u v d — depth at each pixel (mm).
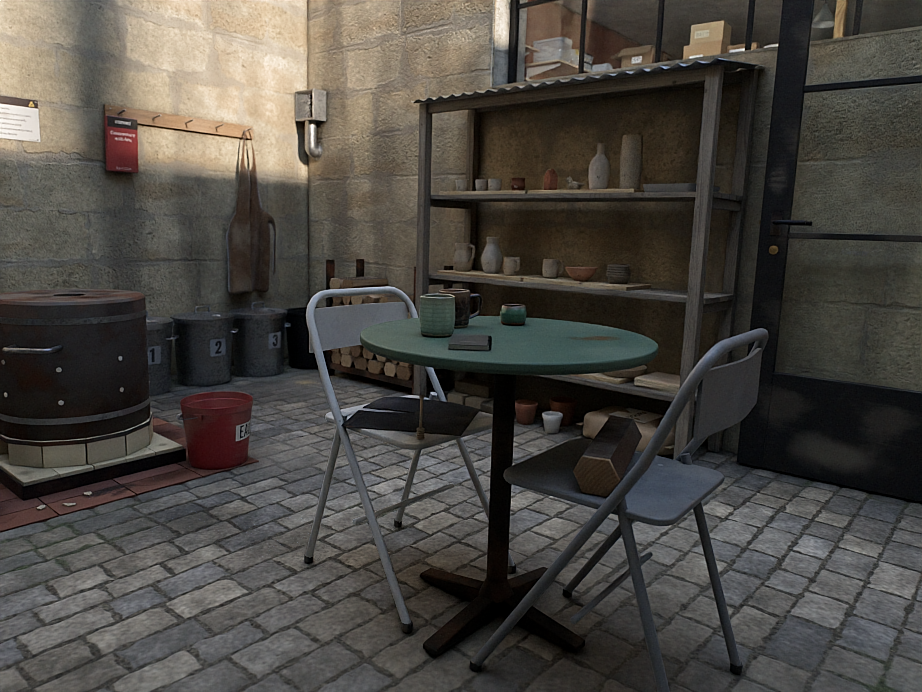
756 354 1363
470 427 1778
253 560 1972
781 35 2648
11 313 2374
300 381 4218
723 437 3117
